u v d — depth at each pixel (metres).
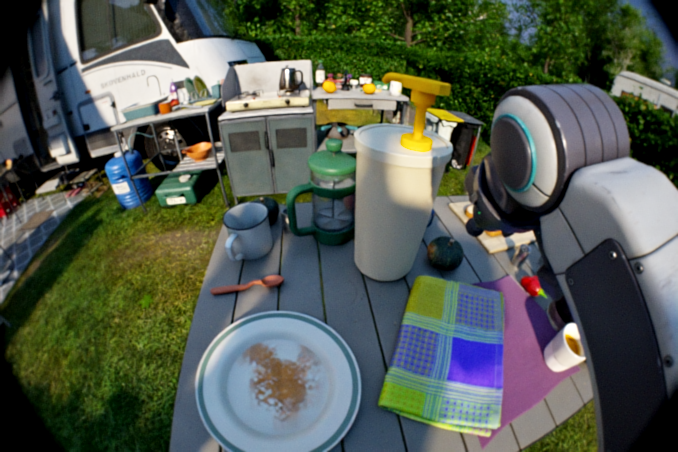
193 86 1.601
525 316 0.352
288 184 1.750
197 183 1.783
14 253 1.011
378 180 0.305
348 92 1.541
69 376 0.561
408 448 0.207
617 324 0.052
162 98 1.350
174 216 1.598
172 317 0.999
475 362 0.283
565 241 0.086
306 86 1.810
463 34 6.336
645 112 0.909
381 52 5.059
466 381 0.263
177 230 1.536
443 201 0.650
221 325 0.334
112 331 0.847
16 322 0.588
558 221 0.089
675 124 0.665
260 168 1.639
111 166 1.455
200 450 0.181
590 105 0.072
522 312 0.359
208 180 2.023
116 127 1.208
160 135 2.009
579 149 0.074
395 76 0.287
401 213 0.322
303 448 0.196
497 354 0.284
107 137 1.746
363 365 0.302
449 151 0.289
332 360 0.293
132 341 0.830
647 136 0.955
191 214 1.697
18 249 1.064
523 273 0.436
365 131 0.343
